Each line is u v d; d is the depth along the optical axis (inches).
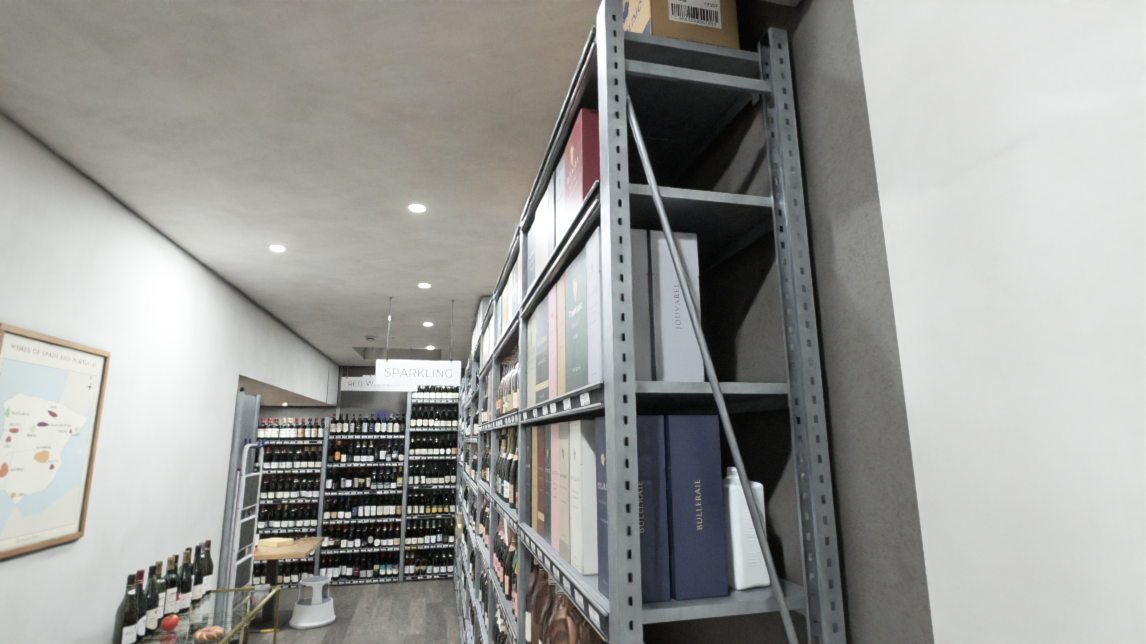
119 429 102.75
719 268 55.69
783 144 41.48
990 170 28.02
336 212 106.38
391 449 308.38
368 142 81.52
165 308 118.42
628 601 34.24
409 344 253.87
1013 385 26.50
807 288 39.47
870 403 35.41
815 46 42.05
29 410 79.21
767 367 46.84
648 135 56.04
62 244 85.41
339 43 61.03
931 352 31.09
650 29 45.26
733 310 52.70
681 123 53.94
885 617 33.51
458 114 74.79
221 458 152.23
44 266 81.69
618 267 36.37
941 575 29.90
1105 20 23.15
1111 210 22.75
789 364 40.13
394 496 306.62
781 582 40.53
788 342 40.47
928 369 31.25
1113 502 22.30
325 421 301.23
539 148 83.84
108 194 96.69
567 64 65.01
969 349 28.83
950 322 29.98
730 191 54.06
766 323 47.22
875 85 35.92
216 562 150.97
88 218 91.48
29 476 79.61
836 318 38.79
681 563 36.78
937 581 30.12
